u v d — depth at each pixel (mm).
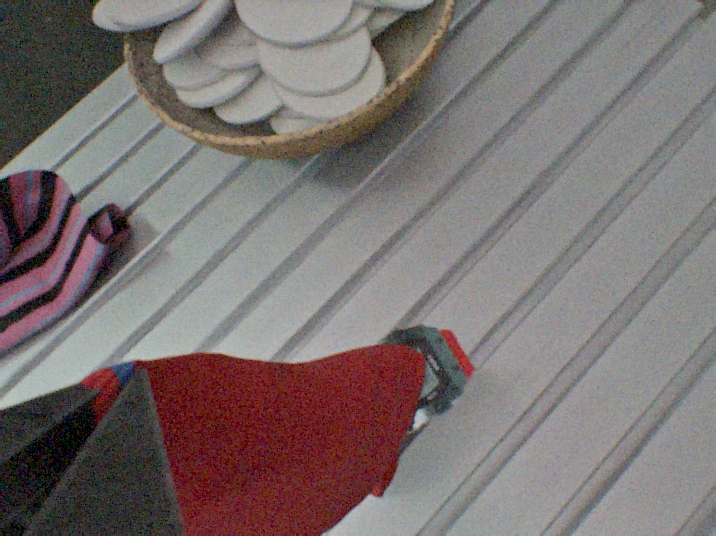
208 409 113
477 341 314
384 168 378
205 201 400
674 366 288
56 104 1602
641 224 321
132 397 81
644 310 302
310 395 153
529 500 278
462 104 379
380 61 318
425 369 234
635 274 310
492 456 301
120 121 441
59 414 73
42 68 1677
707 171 324
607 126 349
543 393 298
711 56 353
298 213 373
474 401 302
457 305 325
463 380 234
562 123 357
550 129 357
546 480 280
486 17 404
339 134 301
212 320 355
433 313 326
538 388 298
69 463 77
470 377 264
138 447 67
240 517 141
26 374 380
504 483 284
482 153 372
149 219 397
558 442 286
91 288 385
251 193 387
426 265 339
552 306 313
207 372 113
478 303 323
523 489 281
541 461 284
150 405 79
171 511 56
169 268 378
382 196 364
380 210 360
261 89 339
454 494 288
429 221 350
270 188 385
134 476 61
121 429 71
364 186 374
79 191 422
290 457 143
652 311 301
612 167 338
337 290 345
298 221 370
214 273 368
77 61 1655
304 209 373
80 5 1756
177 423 106
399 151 378
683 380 295
